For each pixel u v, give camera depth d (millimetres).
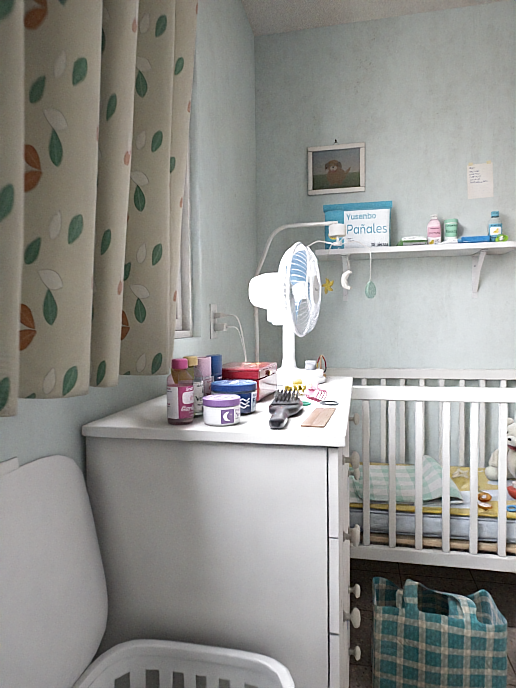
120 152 758
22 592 646
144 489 825
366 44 2176
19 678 615
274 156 2287
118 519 838
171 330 1077
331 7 2079
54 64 625
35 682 638
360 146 2184
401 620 1391
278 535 778
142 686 794
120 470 833
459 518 1574
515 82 2056
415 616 1384
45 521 714
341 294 2250
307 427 791
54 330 643
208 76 1584
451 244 1931
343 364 2262
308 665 778
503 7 2052
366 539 1605
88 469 846
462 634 1335
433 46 2118
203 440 786
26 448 713
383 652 1400
